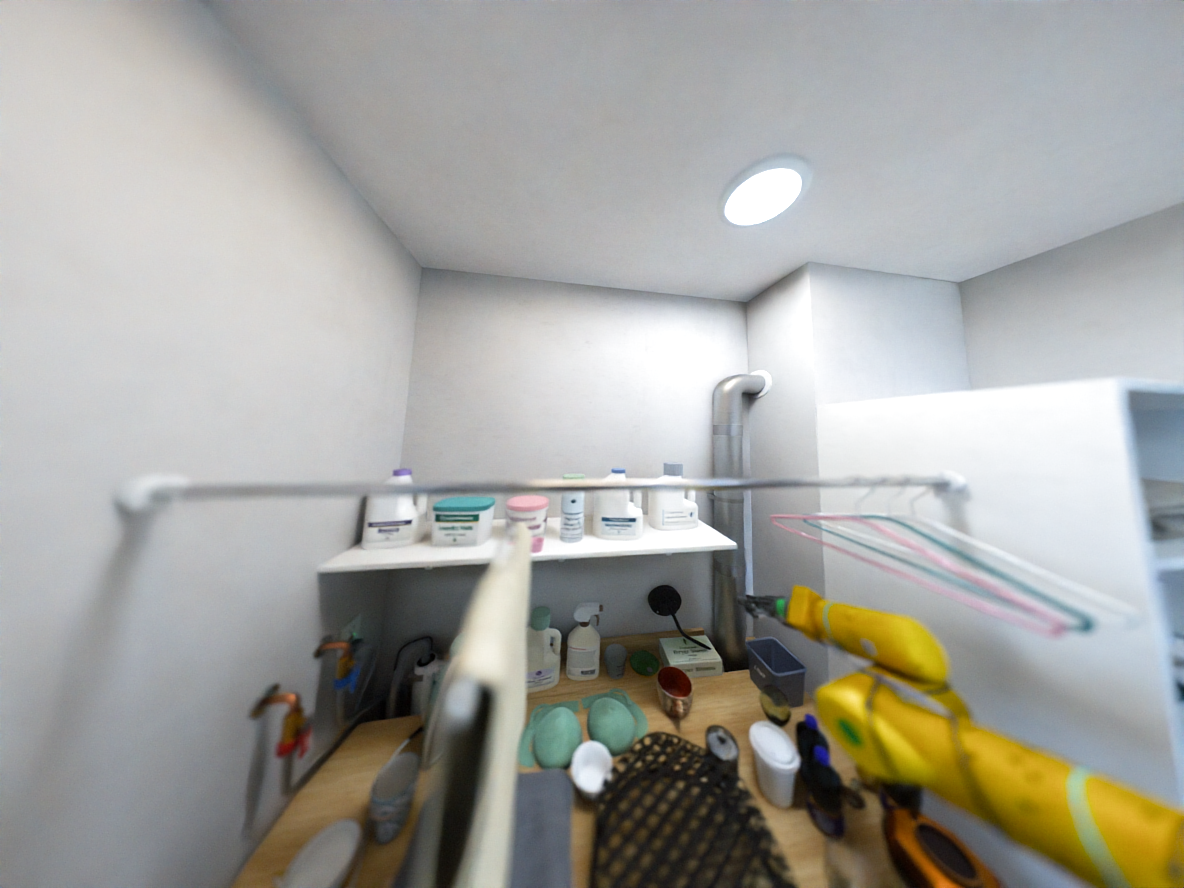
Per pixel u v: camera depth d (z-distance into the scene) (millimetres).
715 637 961
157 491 329
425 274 955
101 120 288
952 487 528
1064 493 419
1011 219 695
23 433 254
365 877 460
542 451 962
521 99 462
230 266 406
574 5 358
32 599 263
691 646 913
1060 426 425
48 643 273
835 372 853
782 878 418
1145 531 365
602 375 1026
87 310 285
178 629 370
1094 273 734
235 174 406
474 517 701
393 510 694
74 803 293
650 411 1044
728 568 937
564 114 483
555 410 984
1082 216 681
